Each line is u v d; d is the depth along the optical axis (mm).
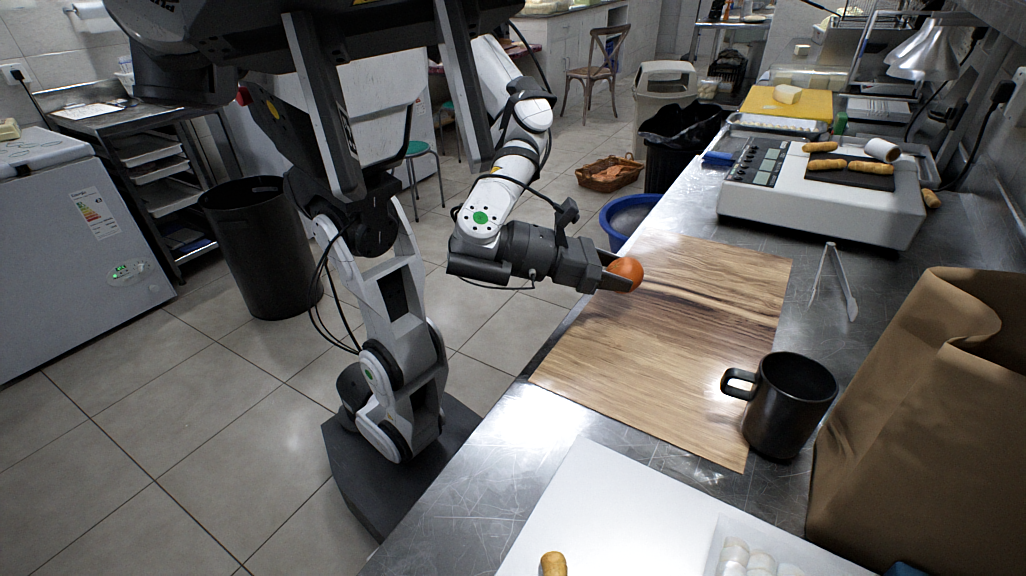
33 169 1840
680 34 7646
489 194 692
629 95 5658
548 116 797
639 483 493
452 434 1478
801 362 546
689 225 1045
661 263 918
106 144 2113
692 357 701
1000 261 819
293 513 1461
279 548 1372
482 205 680
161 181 2680
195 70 569
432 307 2310
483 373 1924
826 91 2074
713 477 541
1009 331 424
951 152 1260
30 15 2179
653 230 1029
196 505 1495
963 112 1196
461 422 1515
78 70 2373
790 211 967
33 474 1615
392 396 1085
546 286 2418
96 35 2394
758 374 530
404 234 998
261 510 1472
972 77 1373
